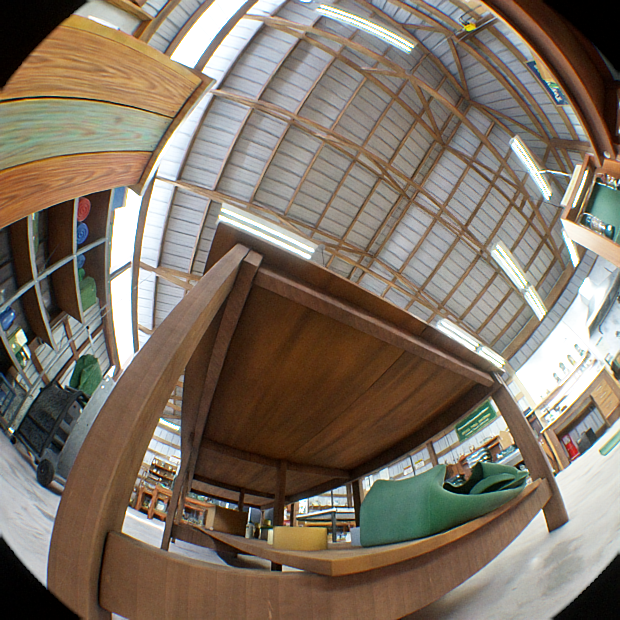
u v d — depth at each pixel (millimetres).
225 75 1778
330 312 580
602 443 694
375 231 4435
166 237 3208
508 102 1789
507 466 335
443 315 3807
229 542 356
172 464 5226
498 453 3087
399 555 130
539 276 3634
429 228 4109
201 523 2941
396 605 79
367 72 2085
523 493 253
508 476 301
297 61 1924
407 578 113
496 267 3986
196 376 817
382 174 3552
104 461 94
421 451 5627
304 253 2624
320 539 255
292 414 951
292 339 710
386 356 759
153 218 2910
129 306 3535
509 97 1654
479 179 3382
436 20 891
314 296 555
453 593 176
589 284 2203
